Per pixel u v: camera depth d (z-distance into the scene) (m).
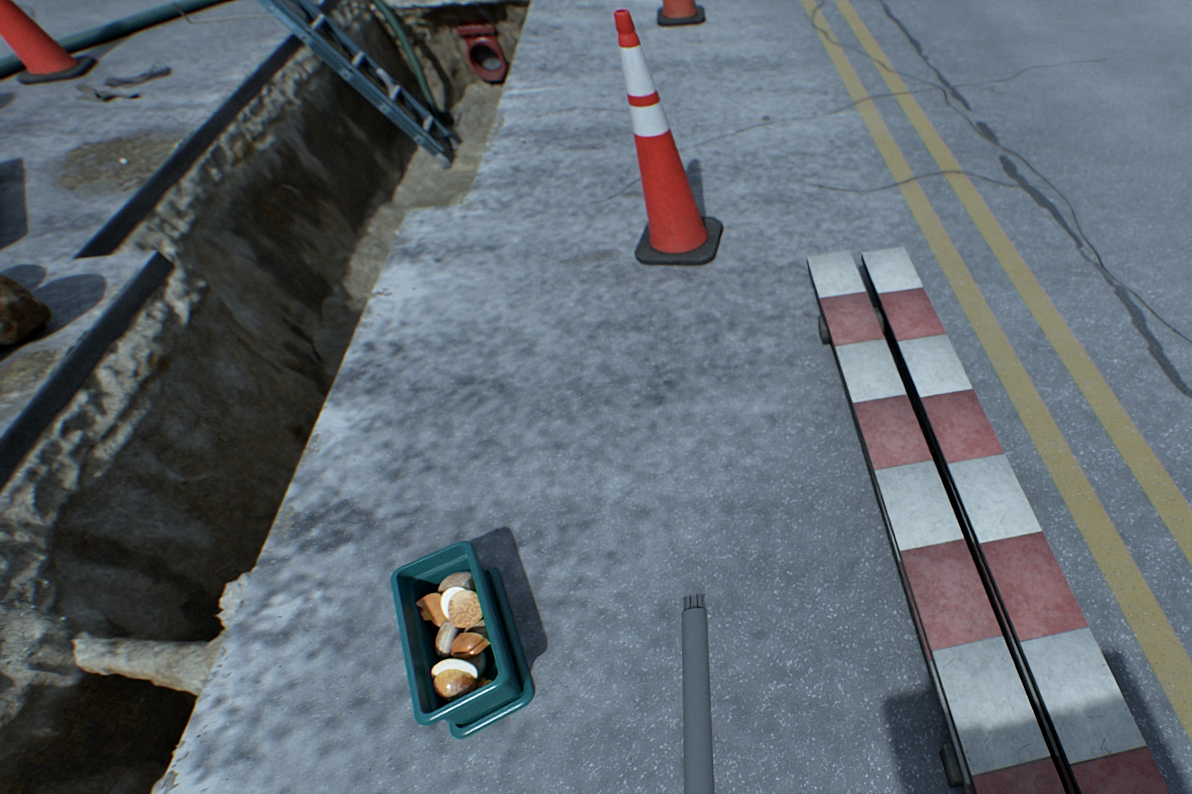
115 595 2.370
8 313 2.364
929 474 1.816
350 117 5.120
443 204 5.304
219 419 2.953
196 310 2.954
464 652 1.562
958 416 1.957
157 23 4.825
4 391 2.311
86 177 3.326
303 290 4.145
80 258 2.888
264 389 3.243
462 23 6.205
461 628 1.703
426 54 6.231
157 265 2.873
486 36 6.325
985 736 1.366
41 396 2.316
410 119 5.338
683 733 1.533
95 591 2.309
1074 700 1.411
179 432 2.745
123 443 2.498
